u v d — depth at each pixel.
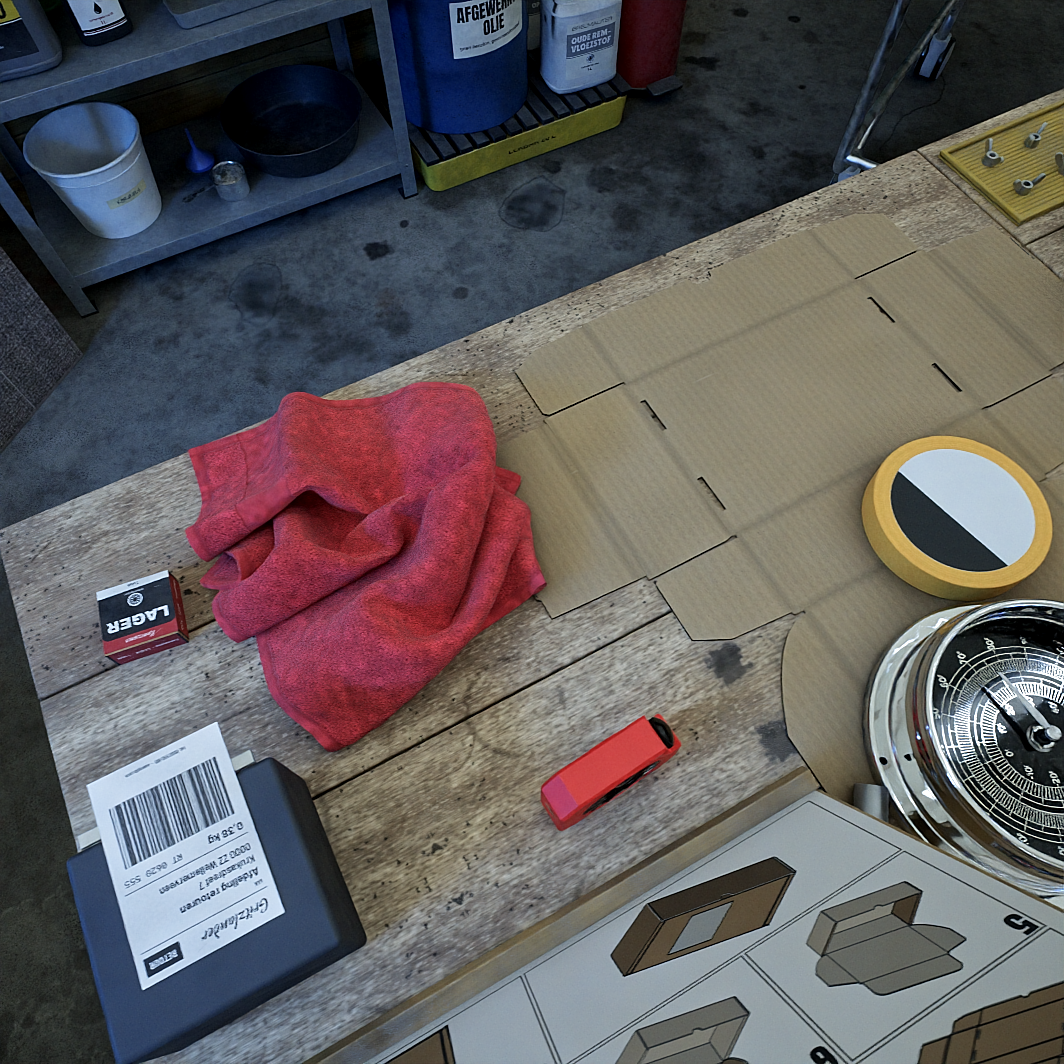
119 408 1.744
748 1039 0.339
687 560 0.595
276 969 0.412
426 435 0.612
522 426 0.653
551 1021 0.406
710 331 0.693
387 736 0.540
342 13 1.599
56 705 0.552
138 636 0.553
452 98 1.897
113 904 0.427
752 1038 0.338
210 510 0.599
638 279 0.724
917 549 0.570
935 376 0.669
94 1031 1.219
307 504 0.609
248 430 0.649
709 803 0.519
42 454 1.692
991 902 0.352
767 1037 0.335
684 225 1.979
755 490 0.621
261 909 0.424
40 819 1.359
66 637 0.574
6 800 1.373
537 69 2.111
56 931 1.281
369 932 0.487
